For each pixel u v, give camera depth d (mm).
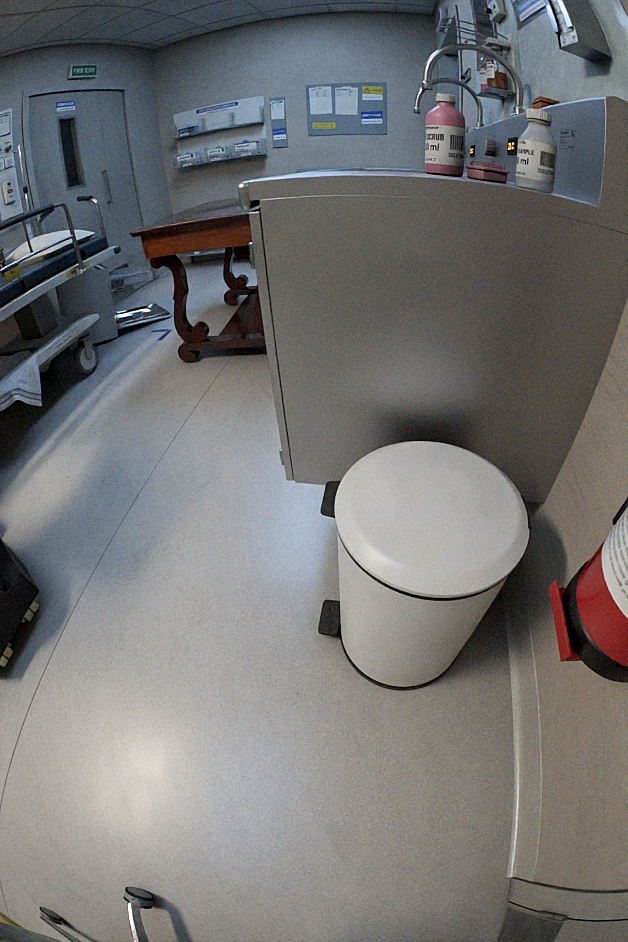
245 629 938
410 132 2742
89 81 1646
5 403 1356
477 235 472
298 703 799
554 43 380
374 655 705
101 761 666
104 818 561
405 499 552
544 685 662
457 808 603
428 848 544
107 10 743
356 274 546
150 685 820
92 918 299
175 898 437
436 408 693
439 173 589
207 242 1497
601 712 442
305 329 624
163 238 1476
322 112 2699
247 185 470
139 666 855
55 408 1786
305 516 1205
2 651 773
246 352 2054
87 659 857
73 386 1945
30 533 1171
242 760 702
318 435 782
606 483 553
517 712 739
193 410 1664
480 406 673
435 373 643
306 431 779
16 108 1141
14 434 1643
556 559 718
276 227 509
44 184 1833
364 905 453
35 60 882
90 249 1711
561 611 356
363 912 439
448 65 2026
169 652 887
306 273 555
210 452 1448
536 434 691
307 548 1118
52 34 653
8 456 1511
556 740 550
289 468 864
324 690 820
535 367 598
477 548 495
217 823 593
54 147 1750
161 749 708
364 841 568
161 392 1801
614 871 206
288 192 470
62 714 737
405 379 662
